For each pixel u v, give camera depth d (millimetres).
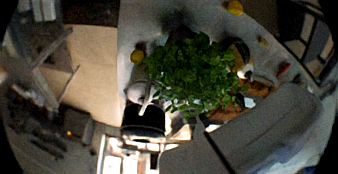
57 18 765
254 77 639
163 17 392
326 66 364
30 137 1681
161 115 801
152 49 499
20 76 531
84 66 1583
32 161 1269
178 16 390
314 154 1137
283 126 67
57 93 2151
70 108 2726
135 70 471
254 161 55
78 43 1262
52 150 1944
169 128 1210
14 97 1709
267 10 922
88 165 2249
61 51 1100
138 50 459
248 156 71
